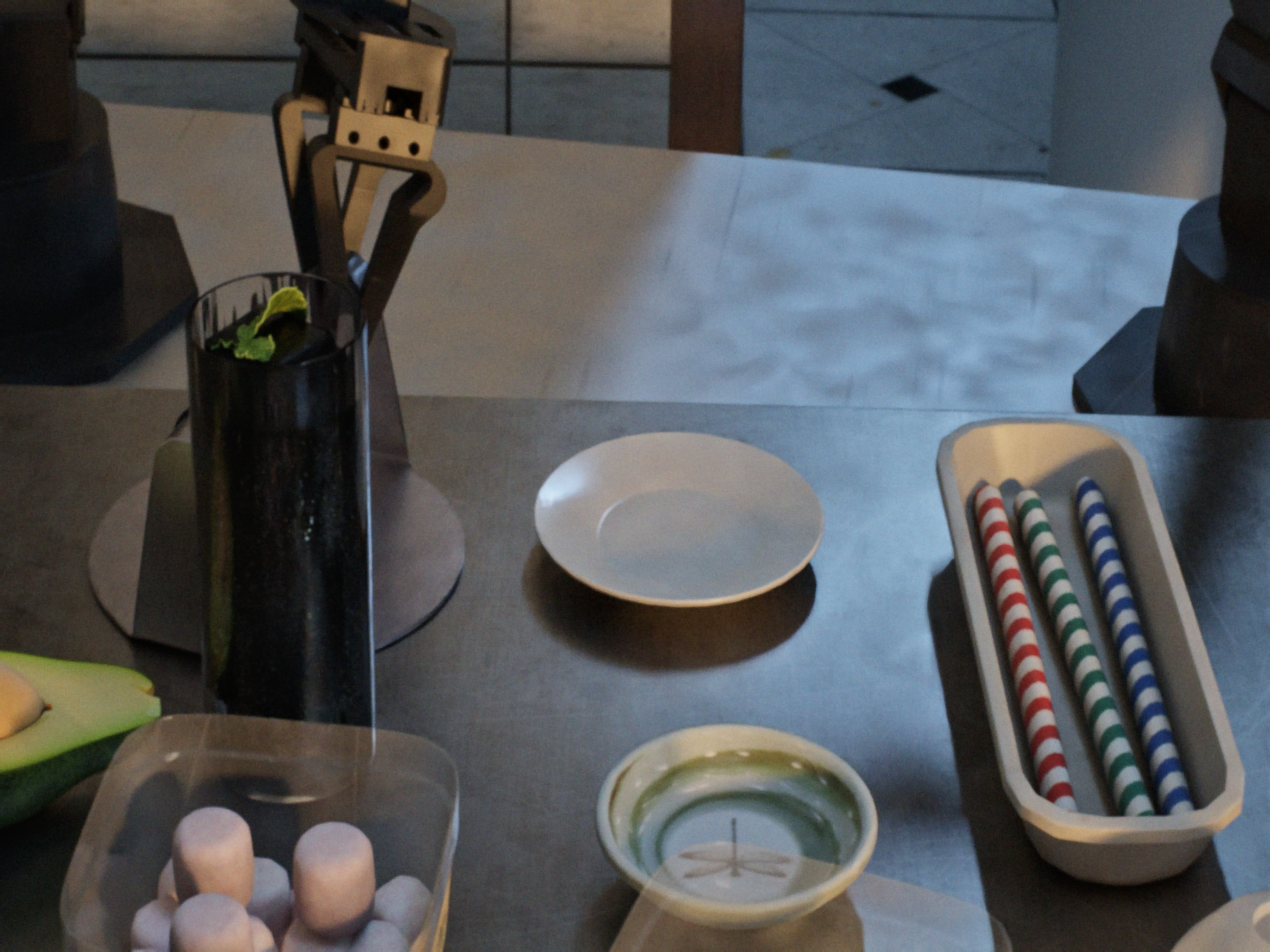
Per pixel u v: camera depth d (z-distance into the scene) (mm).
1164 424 1288
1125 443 1208
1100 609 1166
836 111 3878
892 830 1055
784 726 1104
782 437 1272
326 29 1228
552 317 1625
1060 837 1007
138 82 1941
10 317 1572
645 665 1134
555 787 1071
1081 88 2923
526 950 998
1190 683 1082
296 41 1252
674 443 1239
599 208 1733
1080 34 2909
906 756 1090
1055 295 1659
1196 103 2830
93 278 1598
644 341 1606
